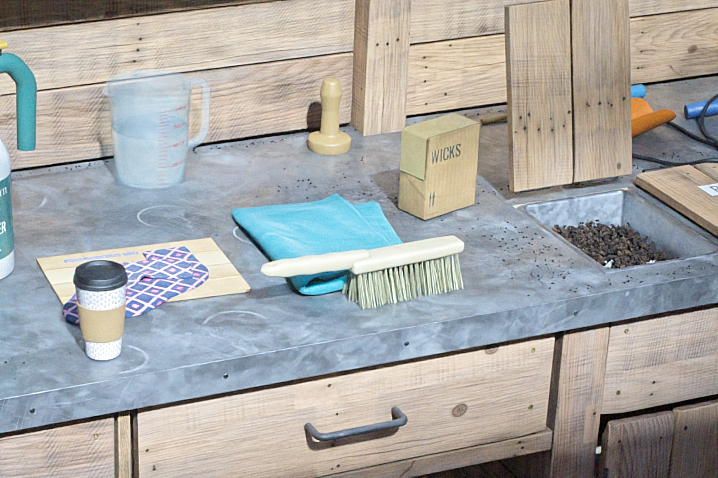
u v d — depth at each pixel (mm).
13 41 2860
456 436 2652
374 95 3069
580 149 2869
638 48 3277
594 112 2862
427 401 2607
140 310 2536
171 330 2498
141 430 2459
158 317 2530
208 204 2850
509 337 2583
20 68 2561
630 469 2774
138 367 2410
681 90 3293
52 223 2784
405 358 2534
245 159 3002
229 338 2481
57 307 2551
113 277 2368
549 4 2792
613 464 2758
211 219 2803
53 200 2855
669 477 2812
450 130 2772
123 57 2936
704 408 2780
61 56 2898
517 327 2581
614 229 2907
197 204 2849
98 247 2715
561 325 2607
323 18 3032
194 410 2473
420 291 2591
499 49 3176
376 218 2793
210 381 2437
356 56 3070
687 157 3032
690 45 3314
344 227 2737
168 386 2417
